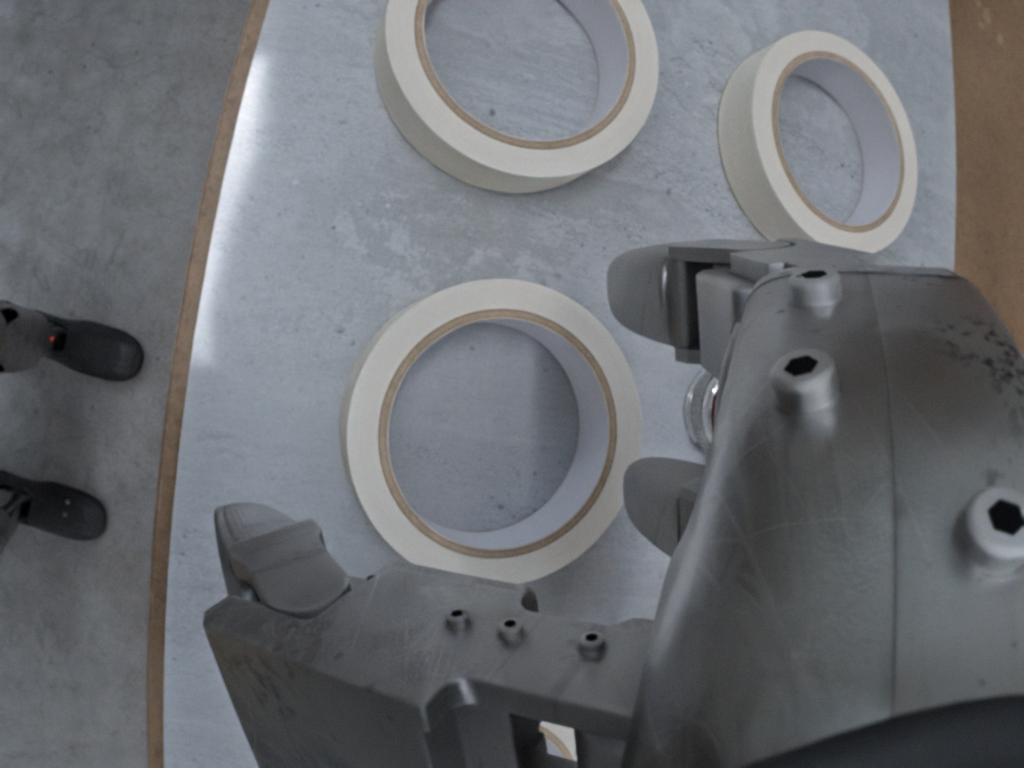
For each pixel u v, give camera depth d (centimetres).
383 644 7.3
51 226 88.0
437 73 25.0
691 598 5.2
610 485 24.8
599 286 27.3
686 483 16.9
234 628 7.8
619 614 27.9
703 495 6.1
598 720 6.0
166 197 93.5
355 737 7.0
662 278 15.5
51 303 88.4
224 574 10.3
